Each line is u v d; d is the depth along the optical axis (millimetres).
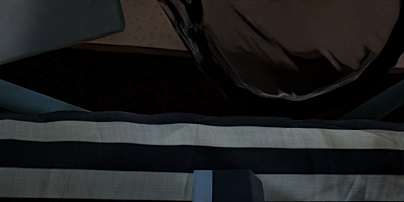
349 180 553
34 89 1324
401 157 560
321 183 550
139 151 518
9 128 508
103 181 516
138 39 555
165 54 564
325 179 549
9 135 504
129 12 548
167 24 556
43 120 522
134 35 554
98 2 342
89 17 343
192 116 547
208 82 1384
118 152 515
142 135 523
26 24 339
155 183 524
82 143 511
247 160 534
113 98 1357
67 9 340
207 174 173
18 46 341
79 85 1338
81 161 510
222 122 549
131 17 550
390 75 609
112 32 348
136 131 523
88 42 549
